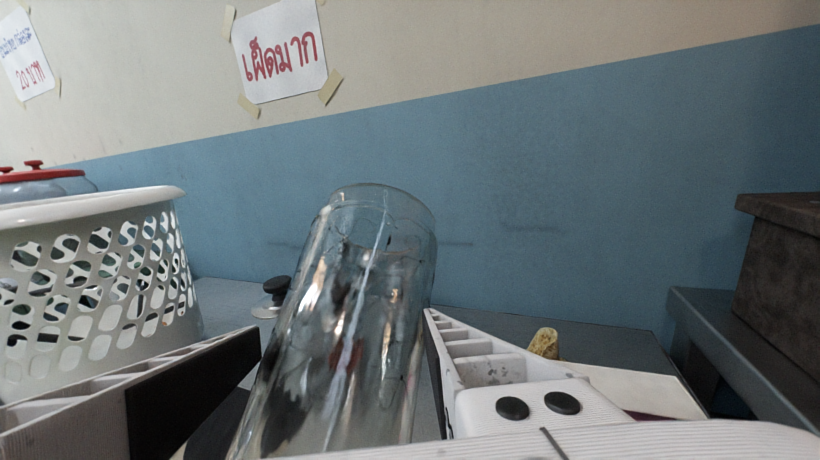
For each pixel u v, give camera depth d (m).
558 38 0.351
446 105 0.426
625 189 0.373
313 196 0.578
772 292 0.267
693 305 0.336
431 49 0.410
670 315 0.398
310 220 0.602
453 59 0.403
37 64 0.818
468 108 0.415
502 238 0.456
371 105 0.471
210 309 0.579
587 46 0.343
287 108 0.536
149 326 0.509
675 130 0.336
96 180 0.897
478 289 0.500
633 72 0.334
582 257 0.418
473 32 0.383
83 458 0.052
